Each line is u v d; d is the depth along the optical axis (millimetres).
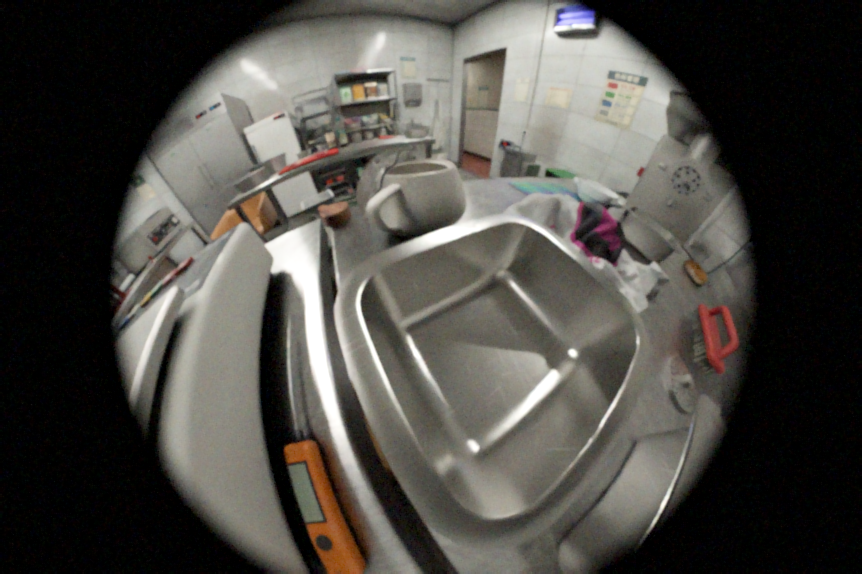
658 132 409
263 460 56
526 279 153
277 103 1080
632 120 528
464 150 4164
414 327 142
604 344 93
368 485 73
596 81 541
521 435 81
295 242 227
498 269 168
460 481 51
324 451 84
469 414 104
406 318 140
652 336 123
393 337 129
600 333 98
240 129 846
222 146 781
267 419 89
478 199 290
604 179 1044
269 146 1190
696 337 104
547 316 141
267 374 112
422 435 57
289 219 2058
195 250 1044
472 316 149
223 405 52
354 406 126
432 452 53
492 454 79
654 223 219
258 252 143
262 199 1137
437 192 159
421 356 129
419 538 62
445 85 1853
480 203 279
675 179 132
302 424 93
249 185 613
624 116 560
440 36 1099
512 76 1107
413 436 50
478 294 162
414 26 897
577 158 1175
